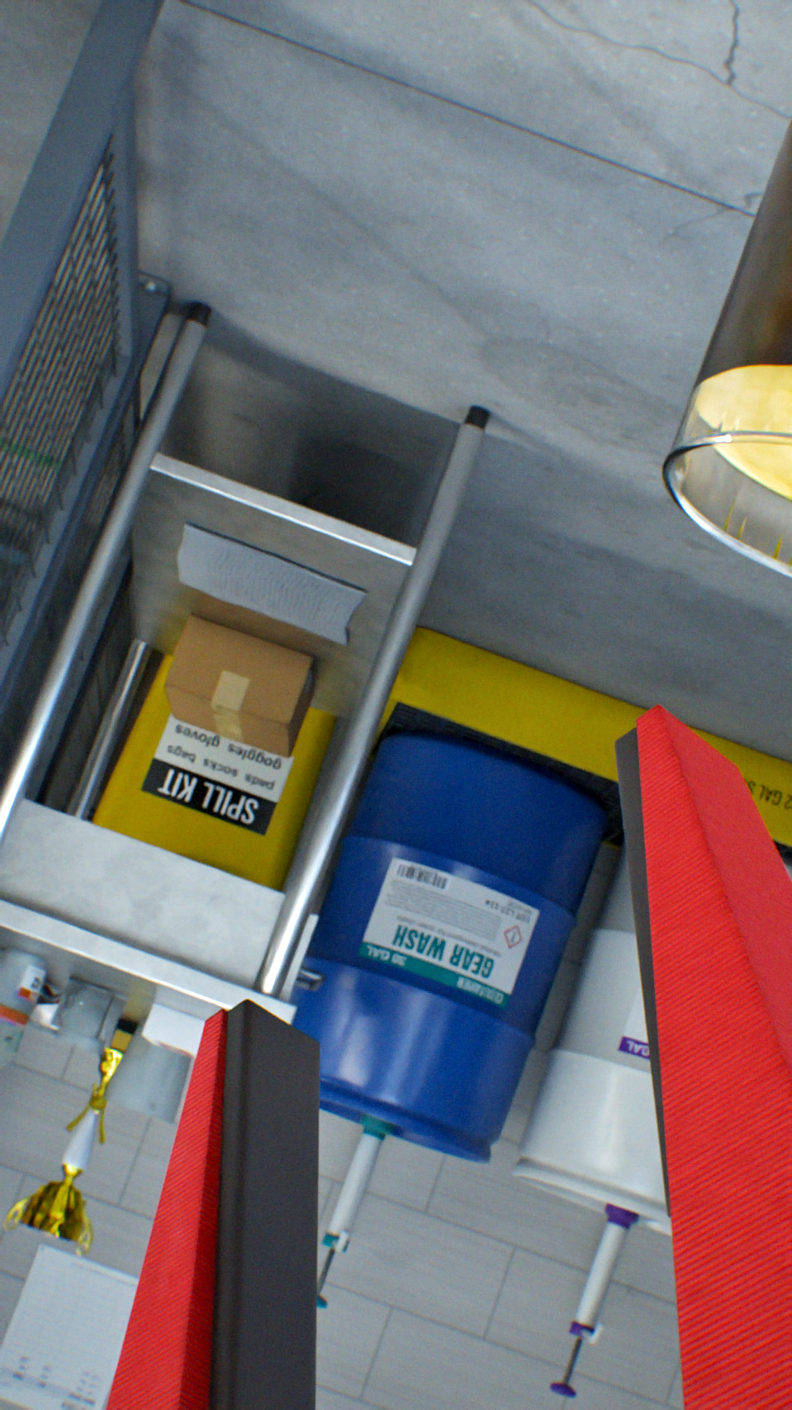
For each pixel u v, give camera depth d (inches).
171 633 173.13
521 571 164.32
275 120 110.26
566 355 124.98
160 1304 5.41
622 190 104.94
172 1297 5.39
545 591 166.87
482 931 188.11
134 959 128.82
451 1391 205.60
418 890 188.53
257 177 117.02
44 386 111.52
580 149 102.65
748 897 4.86
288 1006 129.15
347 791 132.29
